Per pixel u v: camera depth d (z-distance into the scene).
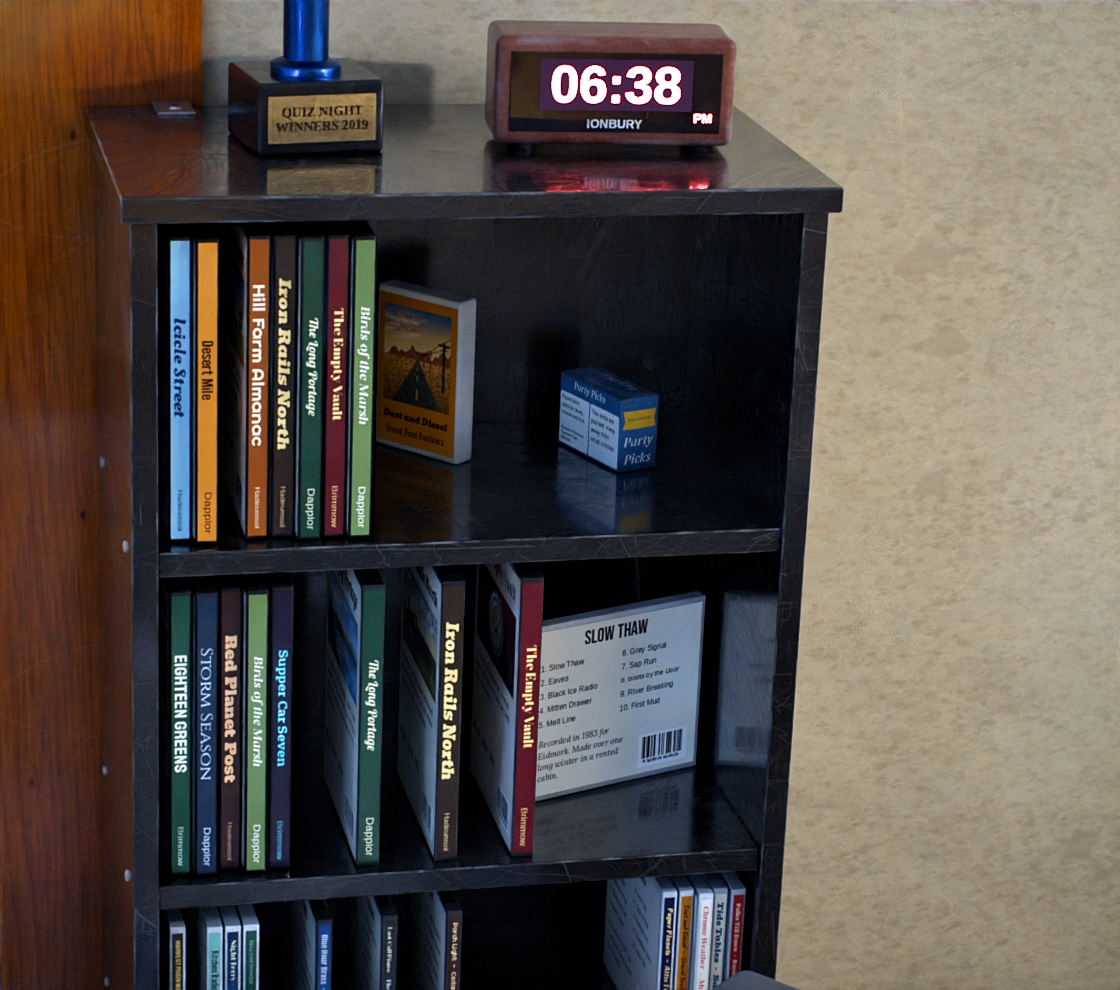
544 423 2.099
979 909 2.341
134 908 1.894
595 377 2.033
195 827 1.902
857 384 2.176
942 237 2.155
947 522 2.228
